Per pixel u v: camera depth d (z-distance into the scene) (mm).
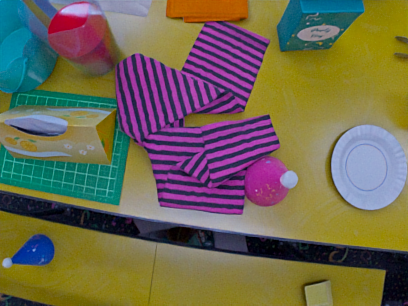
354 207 560
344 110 579
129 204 561
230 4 592
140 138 536
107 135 532
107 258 832
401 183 551
